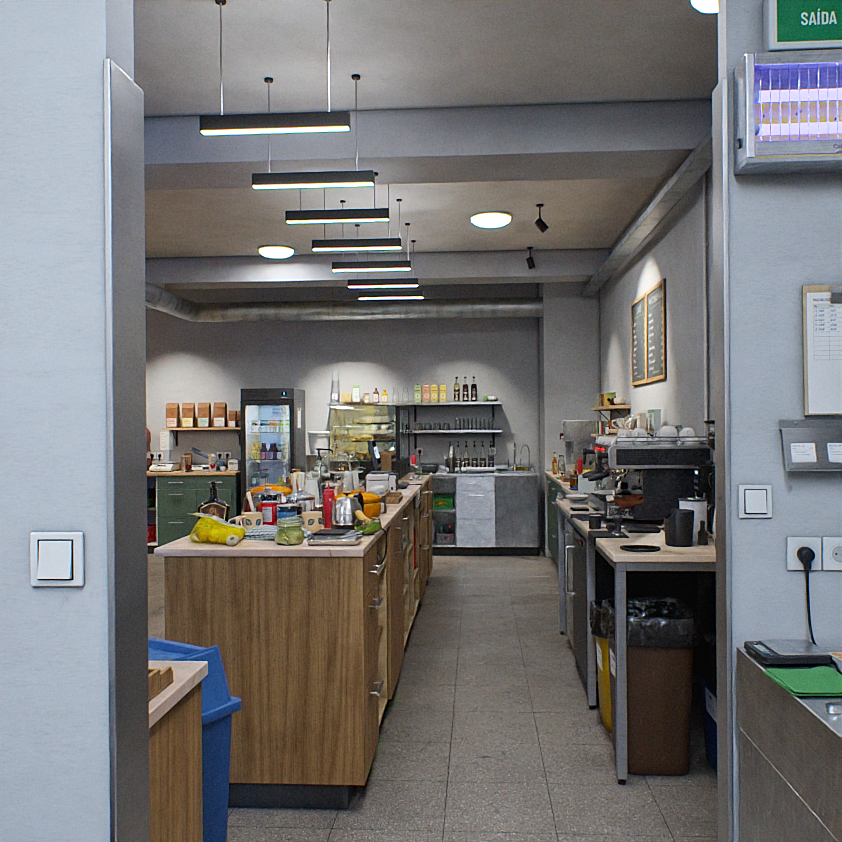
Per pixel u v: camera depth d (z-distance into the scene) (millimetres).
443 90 4151
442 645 5296
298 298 9600
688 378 5099
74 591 1228
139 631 1299
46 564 1217
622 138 4317
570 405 8738
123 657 1240
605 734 3764
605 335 8368
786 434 1988
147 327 9710
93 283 1226
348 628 3035
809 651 1847
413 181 4835
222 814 2179
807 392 1994
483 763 3457
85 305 1226
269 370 9623
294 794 3066
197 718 1684
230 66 3852
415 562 6056
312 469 9571
